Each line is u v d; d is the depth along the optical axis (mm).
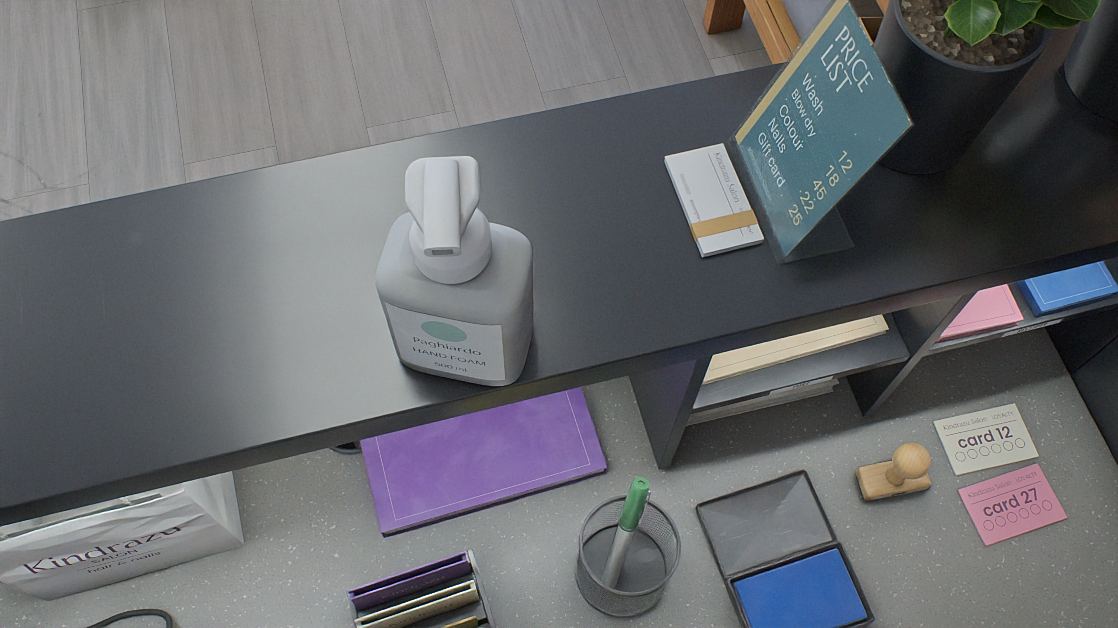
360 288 661
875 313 688
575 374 642
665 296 663
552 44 2109
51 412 618
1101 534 913
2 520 607
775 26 1758
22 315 647
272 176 699
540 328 651
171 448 609
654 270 672
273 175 699
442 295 538
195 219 682
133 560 831
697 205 689
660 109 731
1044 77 752
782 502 917
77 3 2133
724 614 874
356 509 909
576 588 882
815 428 953
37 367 631
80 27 2104
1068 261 698
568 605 875
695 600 879
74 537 746
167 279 661
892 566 896
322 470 925
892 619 875
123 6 2132
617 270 671
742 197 692
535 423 930
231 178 697
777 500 918
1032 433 955
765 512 913
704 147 717
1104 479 936
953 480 933
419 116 2019
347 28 2117
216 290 658
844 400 966
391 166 704
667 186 702
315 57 2081
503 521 907
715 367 815
